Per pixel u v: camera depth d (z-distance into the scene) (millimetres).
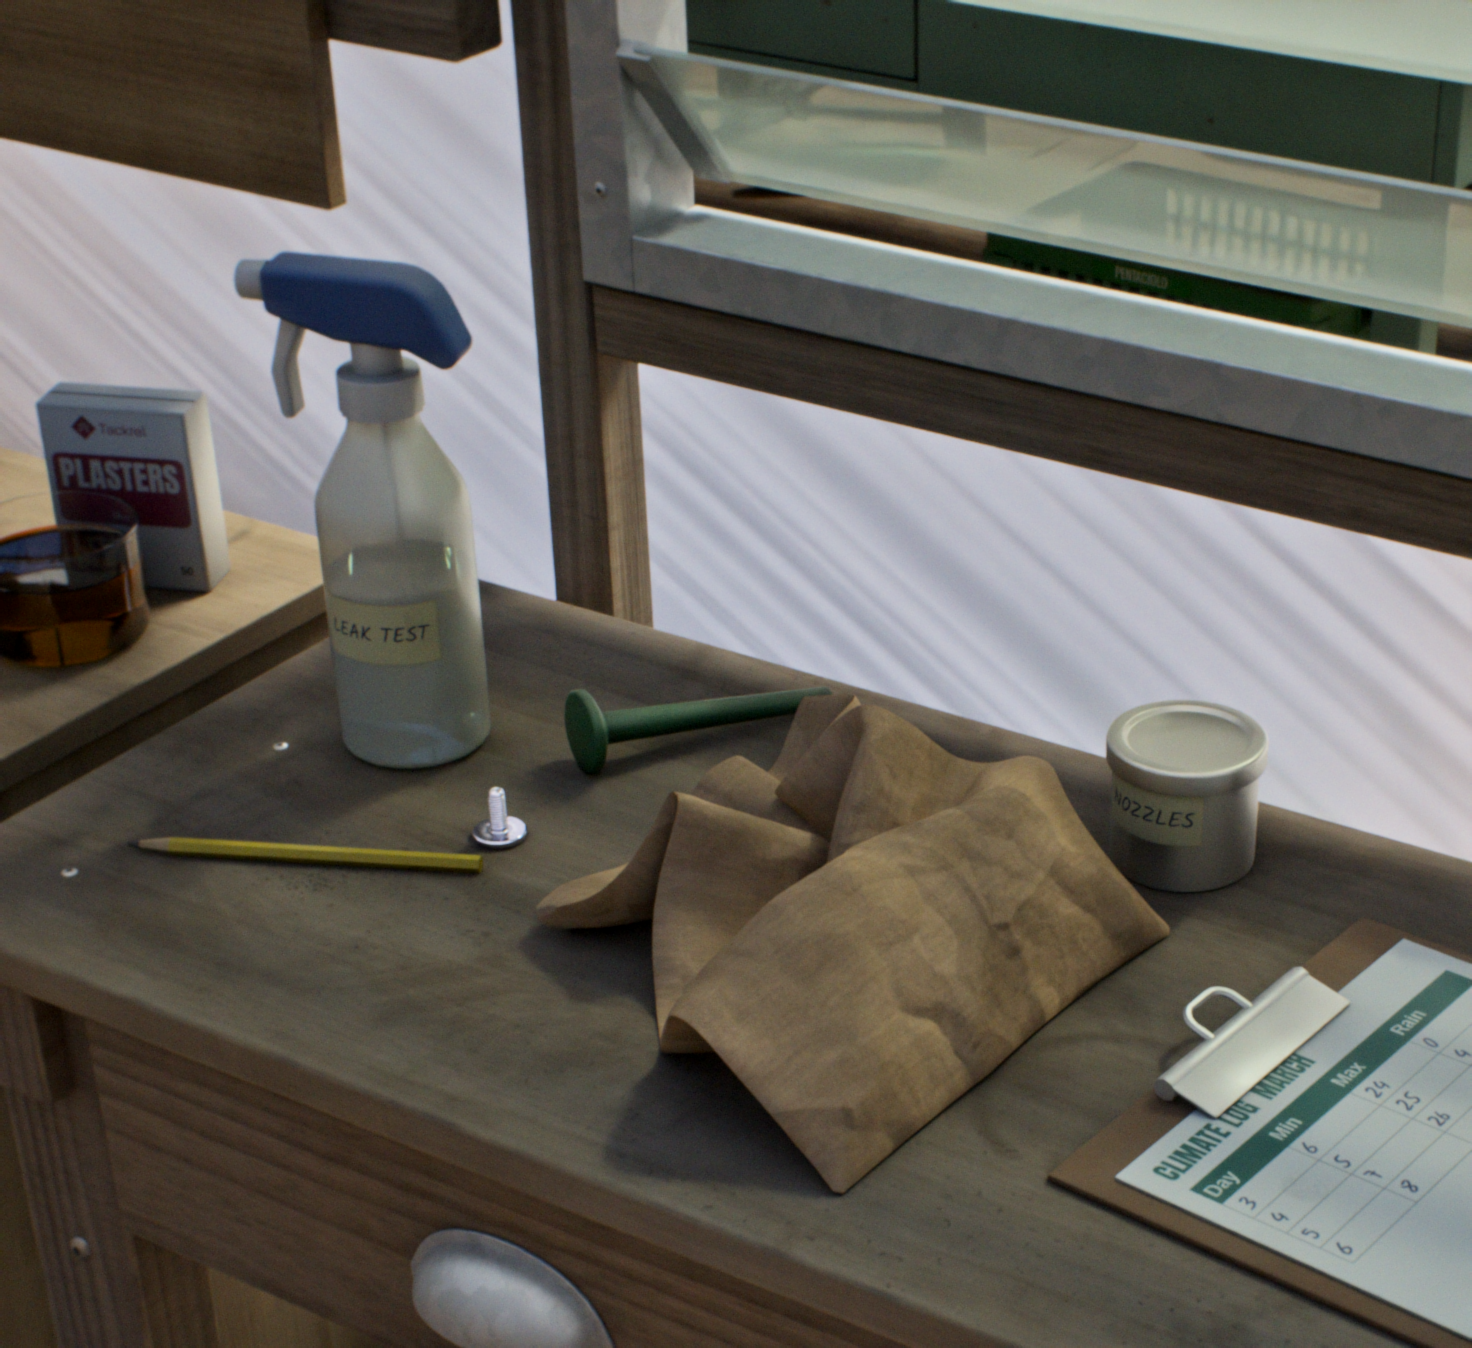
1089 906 1197
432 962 1220
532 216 1485
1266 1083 1137
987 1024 1147
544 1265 1162
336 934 1239
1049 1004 1180
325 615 1551
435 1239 1192
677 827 1196
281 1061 1162
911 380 1408
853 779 1226
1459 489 1279
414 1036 1174
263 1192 1246
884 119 1347
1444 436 1262
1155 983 1206
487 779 1353
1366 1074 1142
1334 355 1308
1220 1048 1145
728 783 1296
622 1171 1097
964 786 1249
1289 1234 1057
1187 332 1333
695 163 1464
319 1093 1158
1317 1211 1068
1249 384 1301
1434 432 1264
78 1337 1397
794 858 1224
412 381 1284
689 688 1430
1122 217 1337
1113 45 2708
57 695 1424
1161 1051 1164
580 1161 1103
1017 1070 1153
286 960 1222
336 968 1216
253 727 1396
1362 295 1310
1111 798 1276
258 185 1500
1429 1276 1037
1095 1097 1138
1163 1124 1117
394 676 1331
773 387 1454
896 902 1139
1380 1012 1179
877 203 1428
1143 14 1302
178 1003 1194
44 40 1533
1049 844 1197
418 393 1291
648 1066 1156
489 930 1242
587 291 1490
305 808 1330
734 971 1111
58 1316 1398
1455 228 1226
